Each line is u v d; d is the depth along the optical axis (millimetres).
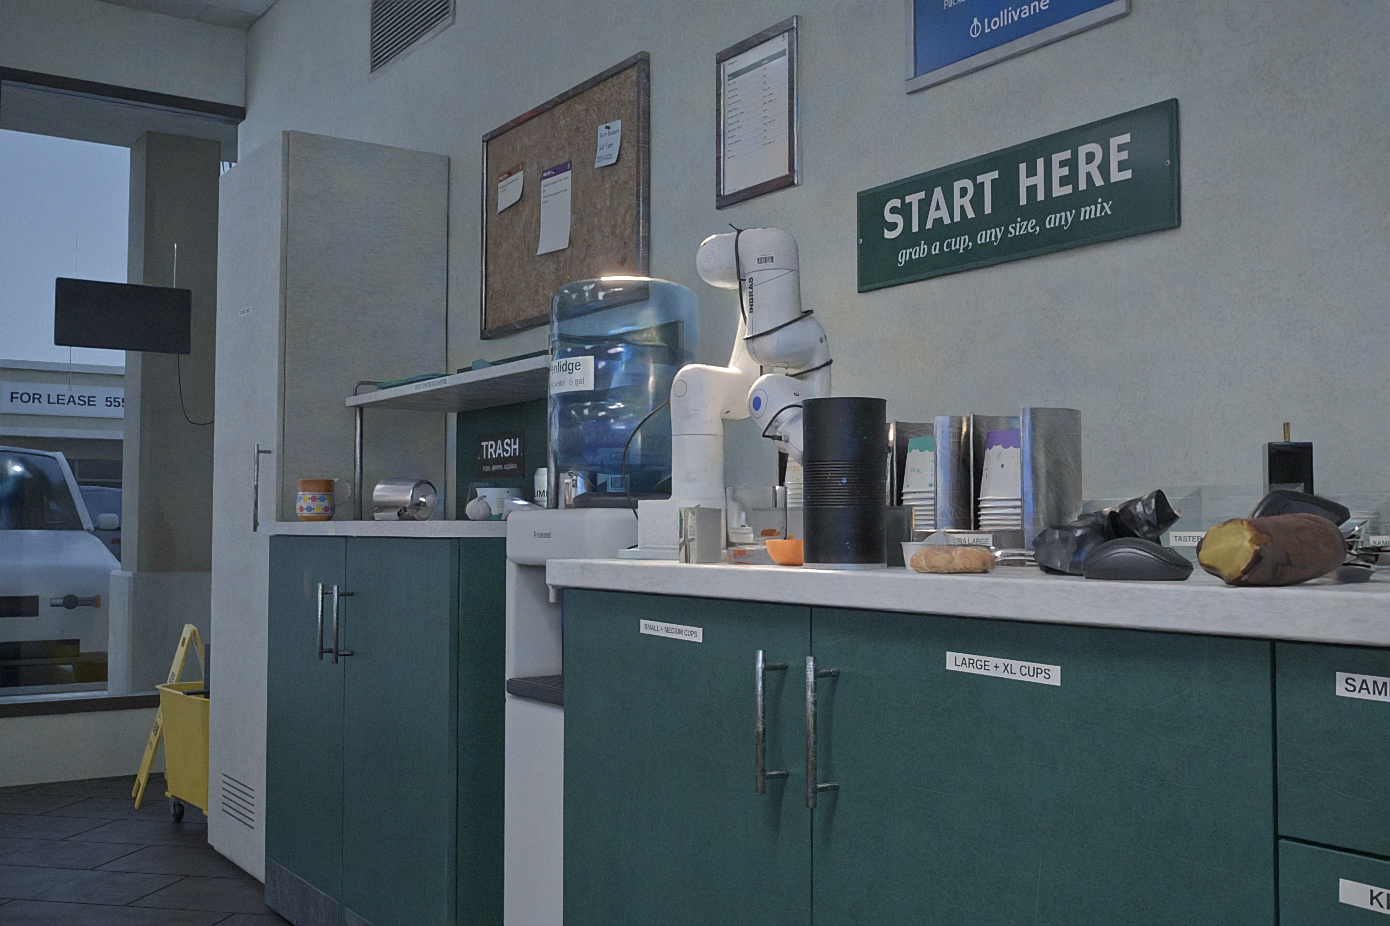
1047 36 2064
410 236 3809
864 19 2433
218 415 4033
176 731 4316
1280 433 1746
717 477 2073
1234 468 1799
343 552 3008
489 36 3696
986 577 1348
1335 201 1692
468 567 2568
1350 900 1053
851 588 1507
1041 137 2071
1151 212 1902
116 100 5301
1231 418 1805
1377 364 1643
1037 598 1289
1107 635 1252
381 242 3760
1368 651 1048
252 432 3751
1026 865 1322
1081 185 2005
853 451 1588
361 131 4469
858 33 2445
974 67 2188
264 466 3654
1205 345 1841
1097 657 1260
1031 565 1700
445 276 3864
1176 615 1162
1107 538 1385
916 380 2299
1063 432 1779
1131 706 1227
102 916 3315
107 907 3394
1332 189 1696
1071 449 1787
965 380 2205
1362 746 1050
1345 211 1681
